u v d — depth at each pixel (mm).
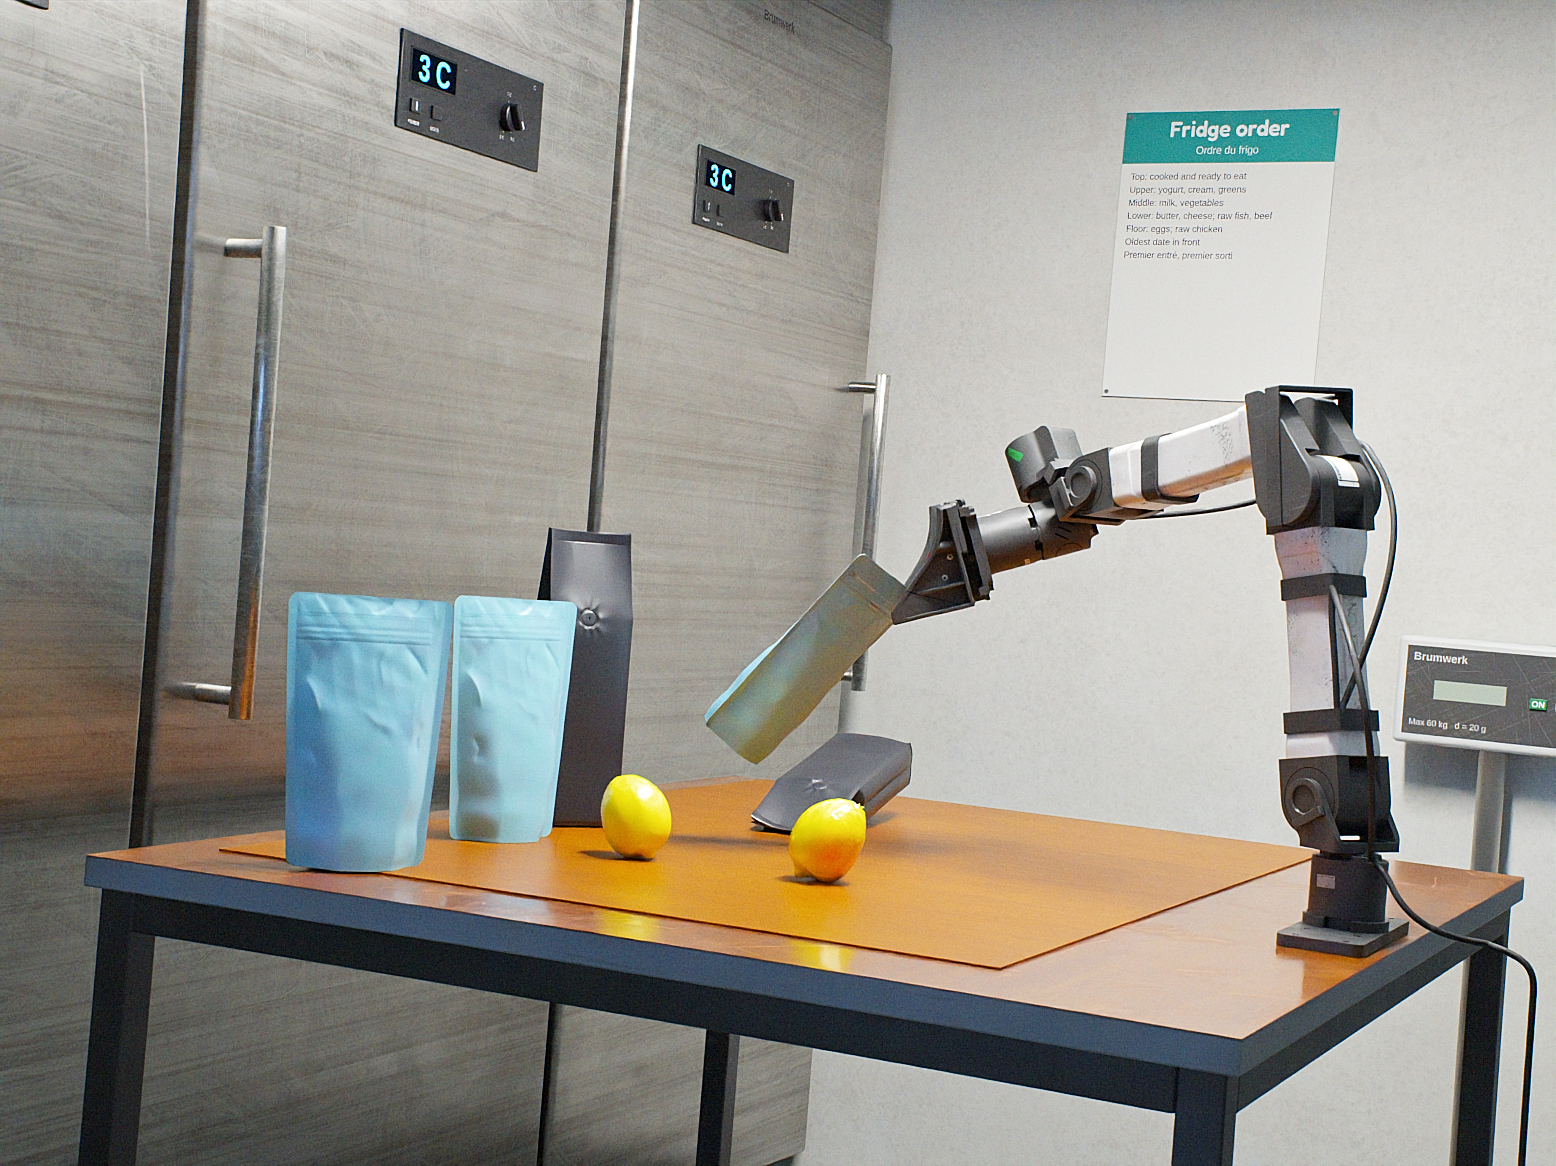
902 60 3621
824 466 3489
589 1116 3039
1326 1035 1851
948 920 1960
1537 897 3202
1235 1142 3375
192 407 2274
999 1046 1654
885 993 1679
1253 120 3380
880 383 3514
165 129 2214
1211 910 2165
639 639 3052
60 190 2105
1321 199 3336
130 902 1970
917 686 3596
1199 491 2223
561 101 2793
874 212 3569
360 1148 2611
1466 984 3185
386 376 2536
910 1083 3593
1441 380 3264
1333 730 2048
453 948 1840
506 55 2687
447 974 1842
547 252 2791
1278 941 1989
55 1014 2182
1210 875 2402
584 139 2843
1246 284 3380
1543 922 3198
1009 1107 3523
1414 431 3279
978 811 2827
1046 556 2347
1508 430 3225
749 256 3232
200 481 2291
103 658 2196
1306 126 3347
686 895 1982
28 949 2146
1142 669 3442
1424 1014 3264
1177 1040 1591
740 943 1779
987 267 3556
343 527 2491
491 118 2664
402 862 2009
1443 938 2220
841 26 3421
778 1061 3512
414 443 2589
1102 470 2272
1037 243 3521
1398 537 3286
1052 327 3509
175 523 2267
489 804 2210
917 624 3597
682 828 2433
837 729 3602
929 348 3595
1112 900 2160
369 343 2506
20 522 2093
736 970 1728
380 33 2484
